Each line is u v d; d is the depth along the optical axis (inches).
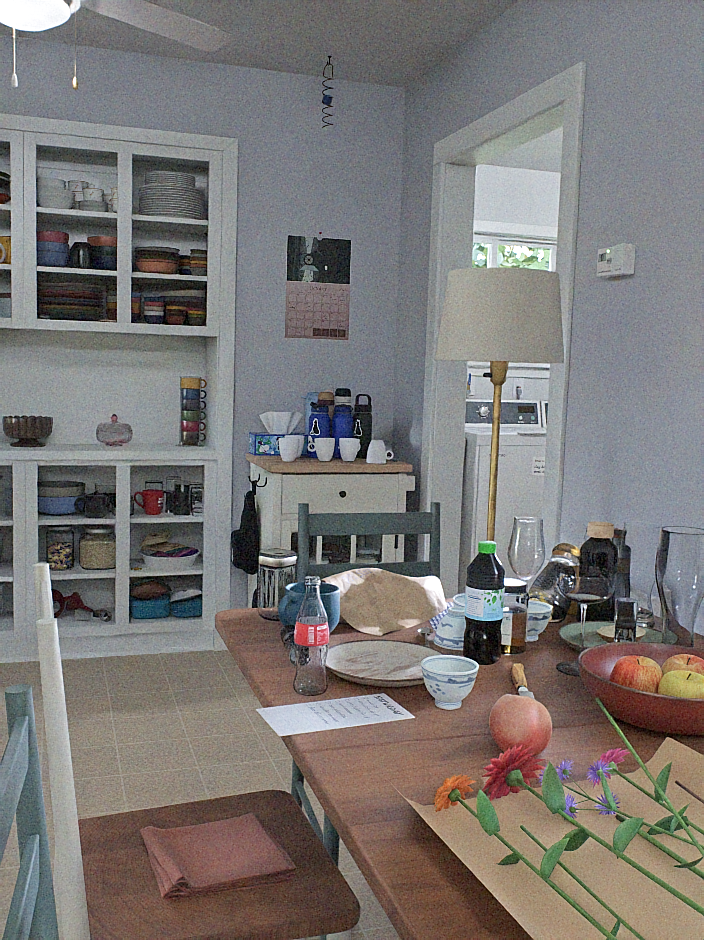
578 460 105.28
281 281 154.26
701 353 85.21
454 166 141.14
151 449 152.71
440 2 120.10
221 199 149.65
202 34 103.96
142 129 144.28
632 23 95.27
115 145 143.86
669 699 47.14
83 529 160.39
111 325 146.67
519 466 193.71
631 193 95.50
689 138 86.76
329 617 64.62
